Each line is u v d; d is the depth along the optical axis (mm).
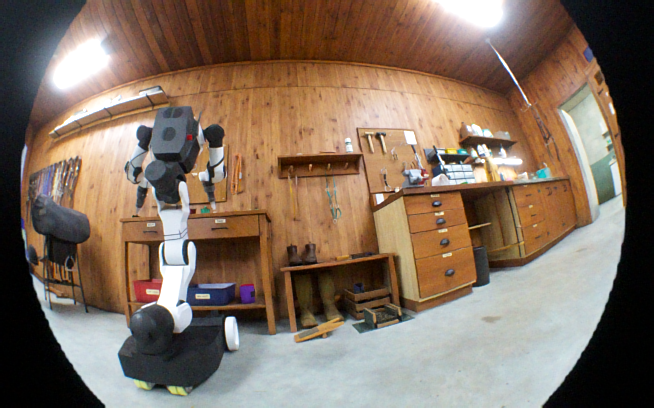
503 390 311
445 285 1325
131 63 1808
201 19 1659
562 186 2006
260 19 1857
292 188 2002
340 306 1750
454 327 909
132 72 1944
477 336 724
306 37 2192
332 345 1020
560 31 1269
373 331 1139
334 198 2037
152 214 1703
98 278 1379
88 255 1411
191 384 500
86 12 626
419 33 2167
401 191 1480
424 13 1867
